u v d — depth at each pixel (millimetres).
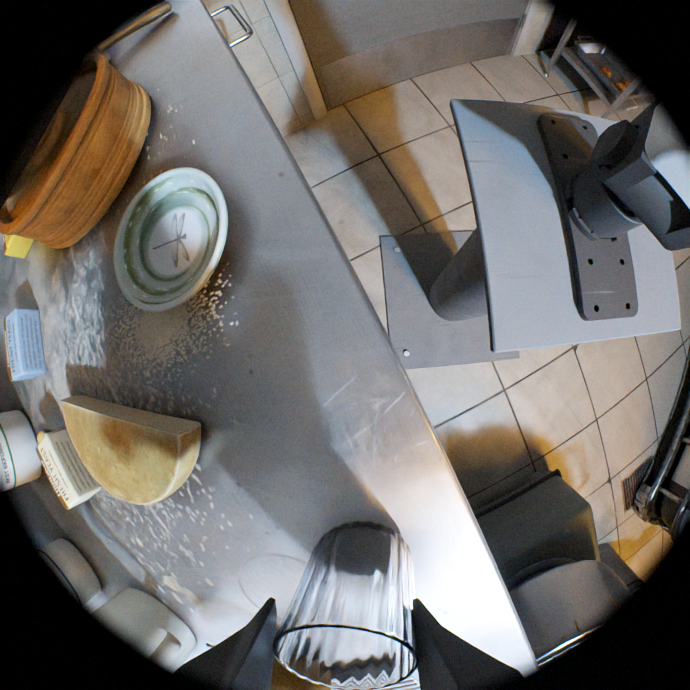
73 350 227
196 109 213
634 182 126
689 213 110
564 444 1016
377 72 972
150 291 200
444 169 1069
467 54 979
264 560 205
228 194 208
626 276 232
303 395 202
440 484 192
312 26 659
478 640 185
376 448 196
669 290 233
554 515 719
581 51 749
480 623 186
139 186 218
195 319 210
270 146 205
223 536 209
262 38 635
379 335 197
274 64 757
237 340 206
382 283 1094
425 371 1078
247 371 206
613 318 234
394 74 1012
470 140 259
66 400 199
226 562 209
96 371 223
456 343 1054
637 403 974
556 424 1021
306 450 201
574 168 237
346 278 199
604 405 996
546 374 1028
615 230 204
